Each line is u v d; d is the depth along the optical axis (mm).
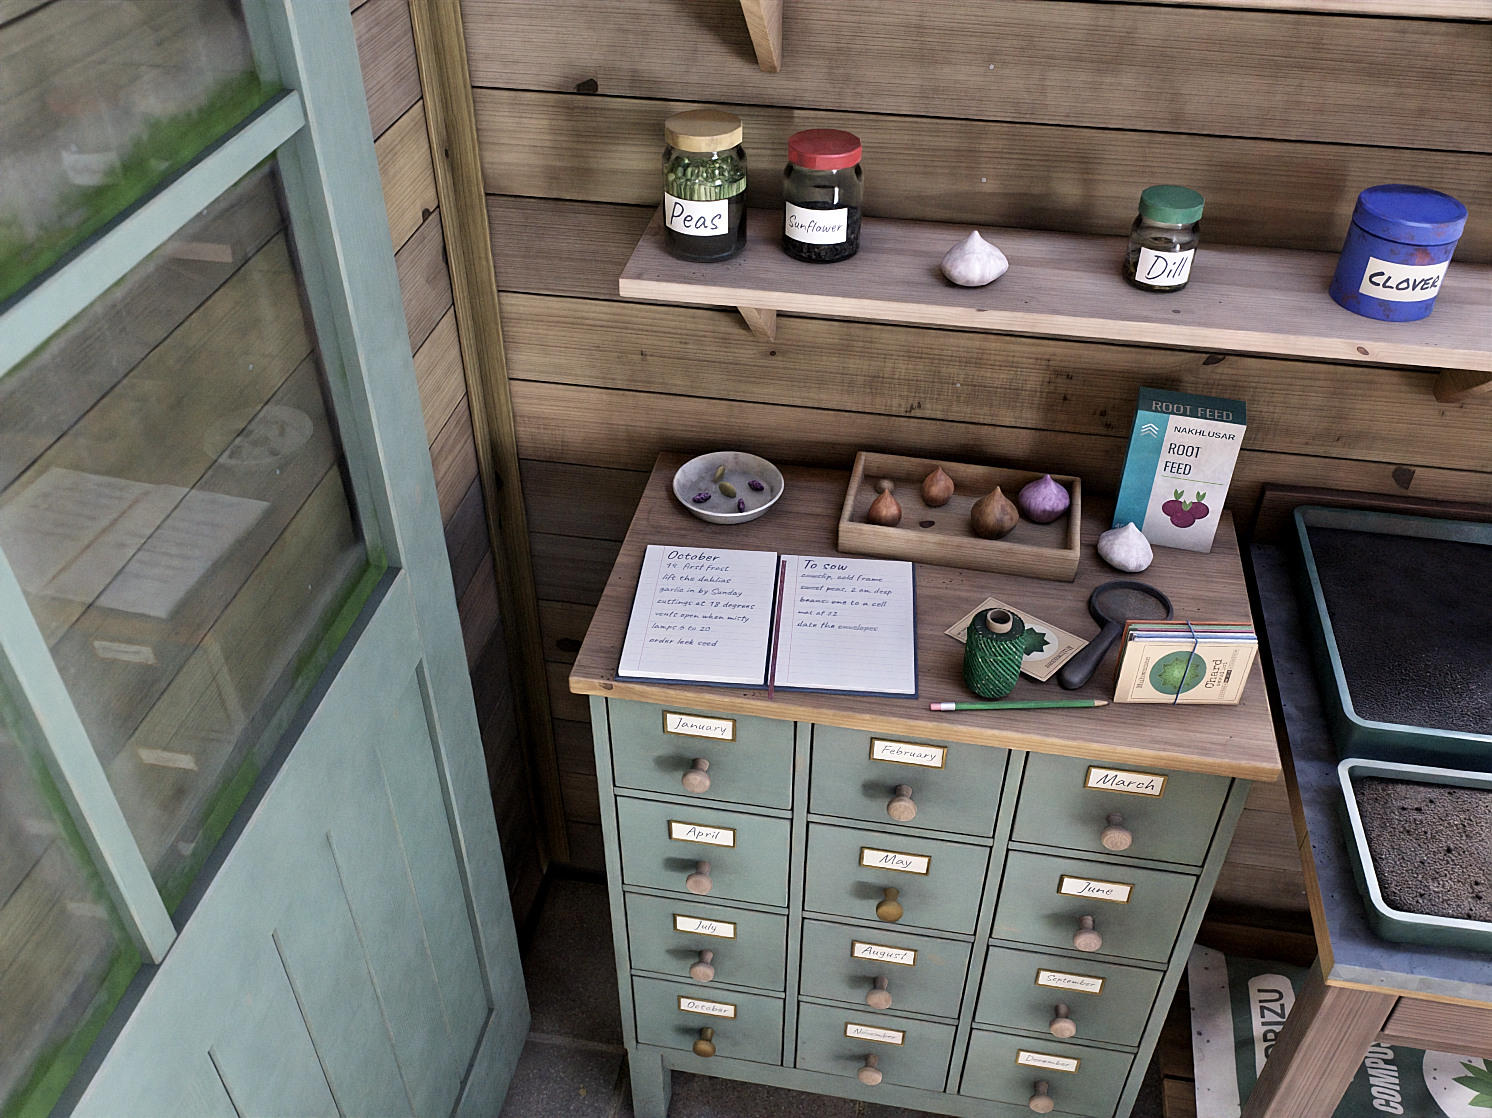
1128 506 1440
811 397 1533
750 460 1556
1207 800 1272
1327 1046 1207
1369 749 1225
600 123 1370
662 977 1629
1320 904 1140
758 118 1337
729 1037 1687
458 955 1629
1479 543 1442
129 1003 916
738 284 1255
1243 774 1214
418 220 1369
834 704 1263
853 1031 1628
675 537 1468
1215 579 1414
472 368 1554
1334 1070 1228
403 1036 1468
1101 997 1498
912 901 1448
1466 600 1374
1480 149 1235
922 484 1533
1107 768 1267
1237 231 1325
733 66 1308
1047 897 1404
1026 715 1252
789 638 1324
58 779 817
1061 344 1436
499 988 1786
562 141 1389
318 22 1004
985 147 1316
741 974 1594
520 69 1347
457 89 1365
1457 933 1071
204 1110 1040
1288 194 1293
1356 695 1262
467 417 1579
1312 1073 1237
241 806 1056
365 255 1129
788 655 1305
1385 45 1194
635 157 1386
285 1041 1171
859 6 1251
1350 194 1283
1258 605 1458
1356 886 1146
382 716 1281
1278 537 1519
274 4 960
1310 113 1241
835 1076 1704
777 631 1332
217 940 1010
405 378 1242
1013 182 1333
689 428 1590
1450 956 1091
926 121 1310
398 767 1364
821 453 1580
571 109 1365
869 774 1332
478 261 1488
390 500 1244
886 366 1490
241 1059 1092
